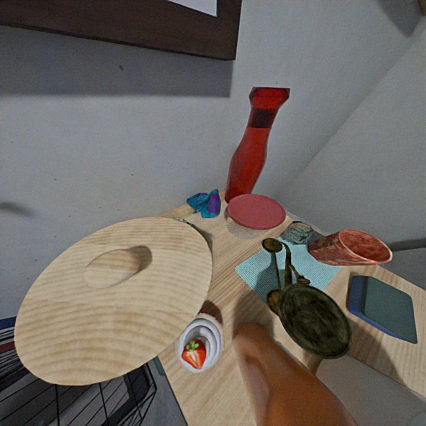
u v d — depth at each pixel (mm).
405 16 313
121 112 156
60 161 159
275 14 168
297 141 511
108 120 155
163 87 161
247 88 224
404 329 178
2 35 91
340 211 959
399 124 552
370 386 126
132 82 143
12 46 95
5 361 494
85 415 540
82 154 166
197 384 156
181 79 165
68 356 60
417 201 656
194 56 155
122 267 69
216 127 249
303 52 232
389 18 288
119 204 257
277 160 543
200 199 351
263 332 161
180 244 104
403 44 407
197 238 108
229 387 156
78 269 87
